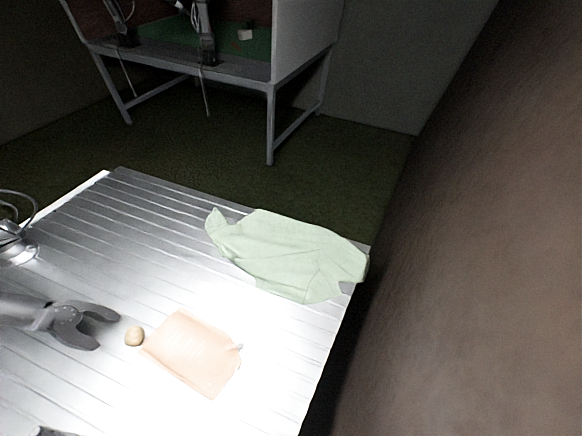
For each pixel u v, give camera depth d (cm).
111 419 54.4
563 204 30.8
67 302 54.7
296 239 84.9
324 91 283.3
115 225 86.0
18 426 53.2
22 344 62.7
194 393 58.8
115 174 101.4
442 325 43.4
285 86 296.1
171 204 92.7
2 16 211.6
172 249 81.0
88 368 60.1
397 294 75.2
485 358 30.6
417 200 114.0
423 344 46.4
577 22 50.6
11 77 232.2
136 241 82.8
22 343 62.8
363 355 77.7
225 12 255.9
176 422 54.5
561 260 27.2
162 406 56.2
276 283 74.9
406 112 267.6
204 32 170.7
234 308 70.1
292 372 62.1
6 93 234.0
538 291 28.1
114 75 308.0
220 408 57.2
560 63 49.0
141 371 60.1
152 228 85.8
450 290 46.6
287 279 74.3
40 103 258.6
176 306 69.9
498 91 78.2
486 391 28.2
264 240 83.3
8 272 74.2
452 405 32.0
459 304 41.6
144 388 58.0
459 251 50.8
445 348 39.3
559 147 36.8
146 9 242.5
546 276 28.0
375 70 248.5
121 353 62.3
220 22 257.9
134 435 53.0
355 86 266.9
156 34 229.1
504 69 83.8
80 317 55.9
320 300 72.1
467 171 69.5
